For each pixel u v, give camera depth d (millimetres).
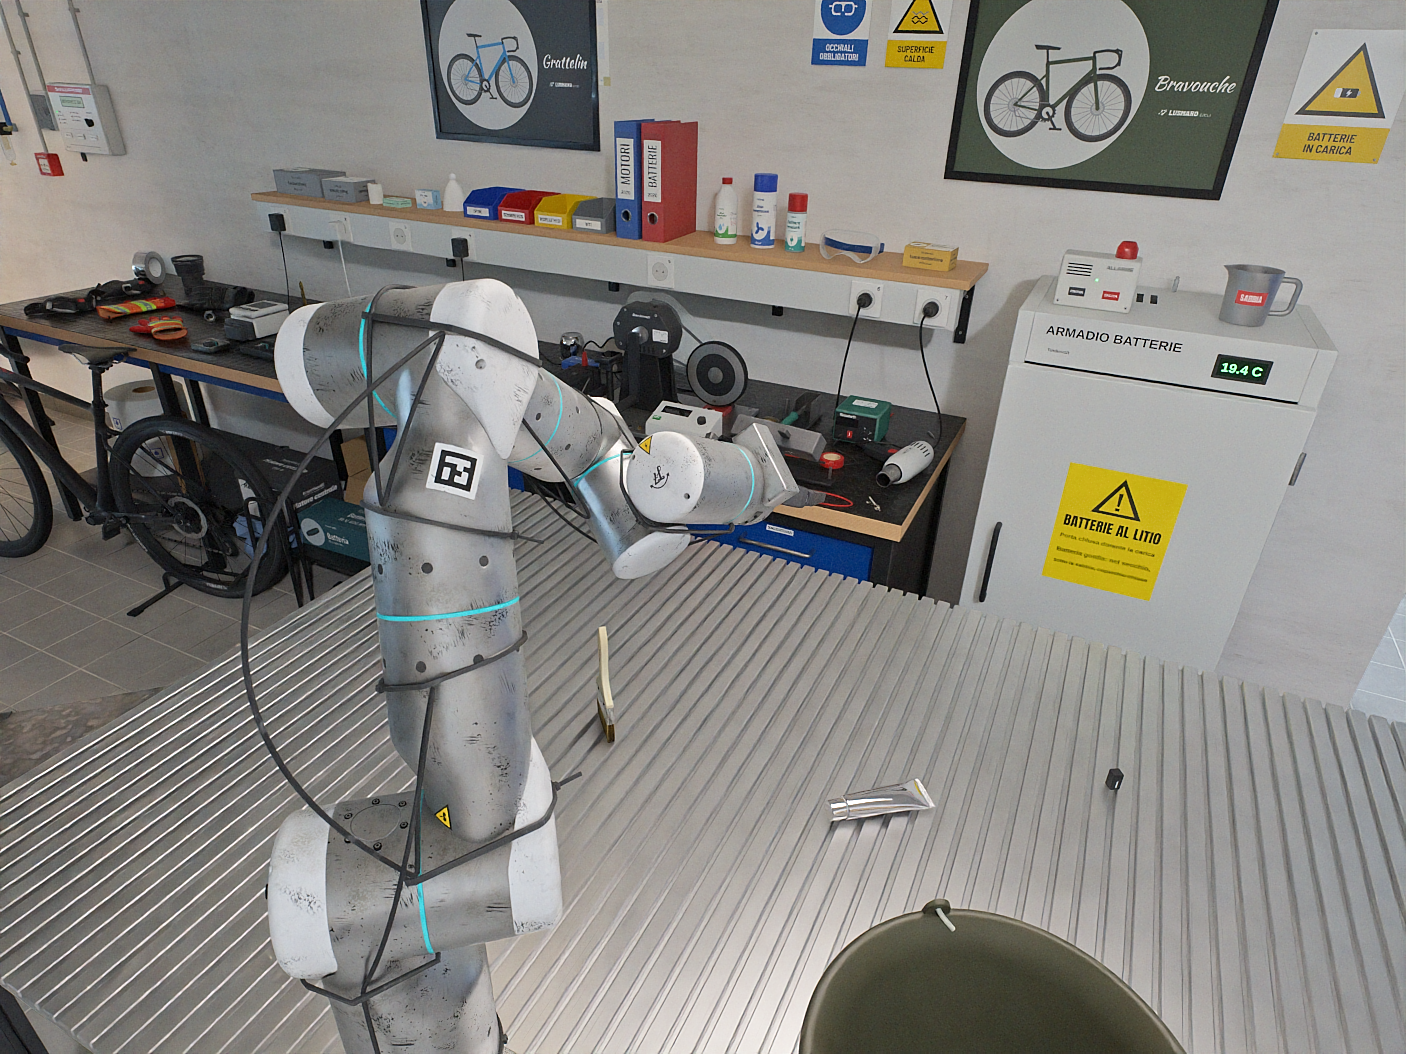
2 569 3219
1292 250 1954
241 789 1208
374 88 2857
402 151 2917
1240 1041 933
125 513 2978
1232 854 1175
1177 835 1186
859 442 2194
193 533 2919
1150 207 2039
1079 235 2130
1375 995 985
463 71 2677
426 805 633
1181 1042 930
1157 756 1342
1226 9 1820
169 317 3092
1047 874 1121
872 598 1699
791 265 2210
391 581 594
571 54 2499
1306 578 2240
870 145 2254
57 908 1033
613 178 2617
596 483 961
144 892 1057
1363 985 1009
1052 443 1896
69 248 3973
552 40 2506
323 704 1372
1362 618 2222
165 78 3252
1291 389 1686
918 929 785
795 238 2271
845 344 2519
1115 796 1249
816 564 2046
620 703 1396
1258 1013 962
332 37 2844
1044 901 1085
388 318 594
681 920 1044
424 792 652
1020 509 1993
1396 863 1155
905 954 781
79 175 3717
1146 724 1390
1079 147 2044
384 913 590
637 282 2429
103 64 3364
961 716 1393
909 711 1419
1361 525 2132
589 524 979
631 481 915
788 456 2149
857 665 1505
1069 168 2071
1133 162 2009
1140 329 1758
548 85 2572
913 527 2246
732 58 2312
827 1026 707
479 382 591
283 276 3431
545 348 2898
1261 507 1765
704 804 1210
